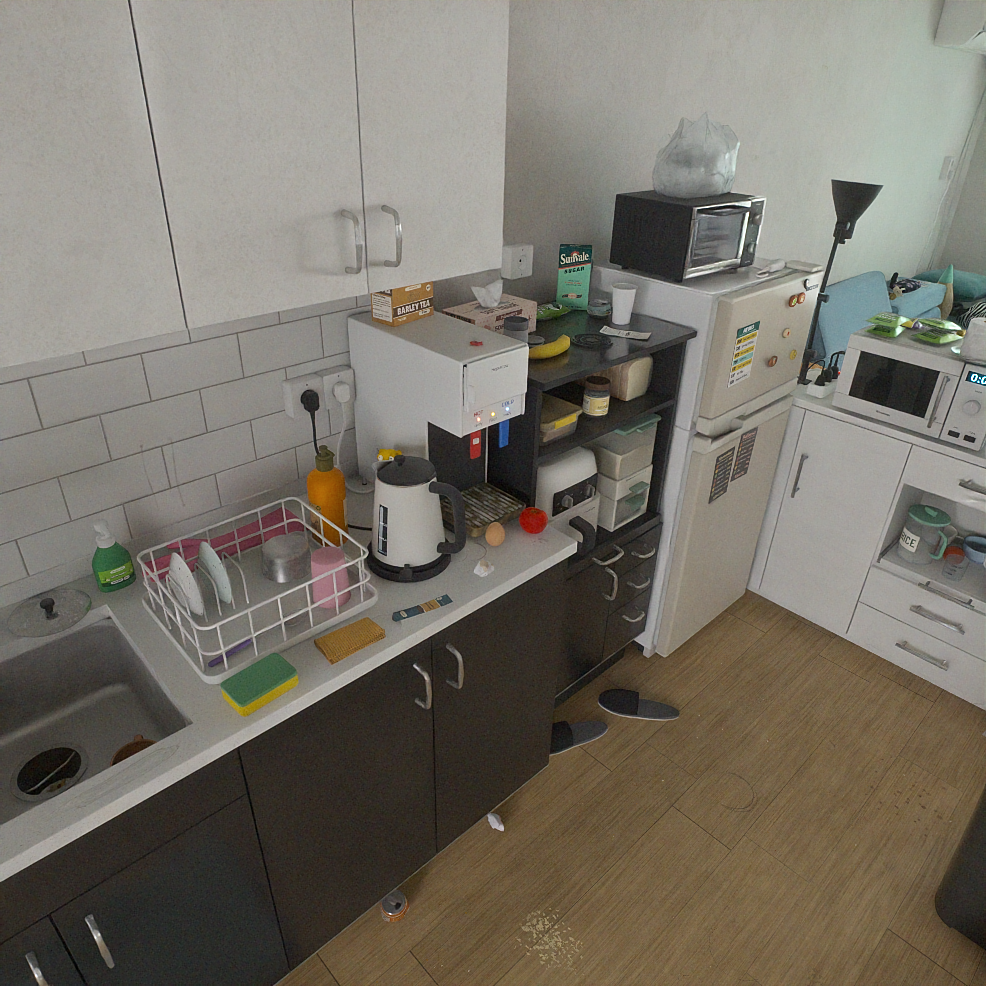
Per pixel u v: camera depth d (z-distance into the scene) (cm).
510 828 196.3
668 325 196.9
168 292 107.0
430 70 123.0
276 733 122.6
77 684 141.6
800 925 174.6
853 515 244.1
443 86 125.9
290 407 163.3
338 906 156.0
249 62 102.5
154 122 97.1
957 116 390.6
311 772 132.8
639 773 213.1
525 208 195.2
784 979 163.7
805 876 185.8
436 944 169.1
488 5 125.8
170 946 124.2
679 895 180.8
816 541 257.4
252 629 123.9
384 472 143.1
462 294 191.3
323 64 109.9
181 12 94.2
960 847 167.1
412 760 154.3
